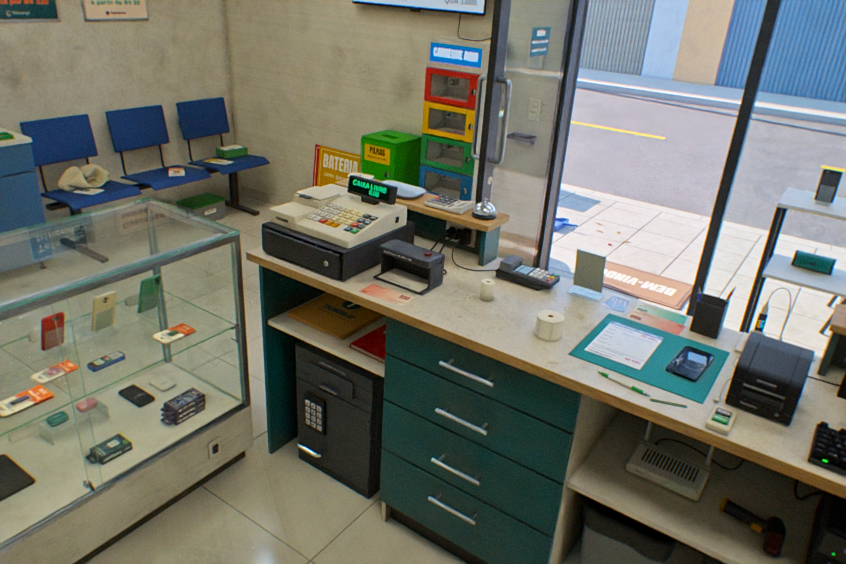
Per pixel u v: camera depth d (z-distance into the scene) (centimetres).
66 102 411.7
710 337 181.3
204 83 490.8
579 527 210.1
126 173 446.9
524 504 184.4
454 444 192.9
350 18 424.3
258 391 293.8
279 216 210.8
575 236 502.7
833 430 141.7
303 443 249.7
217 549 213.1
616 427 200.5
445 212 219.0
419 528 222.8
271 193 523.4
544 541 184.5
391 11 404.7
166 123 474.2
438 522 208.3
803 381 142.1
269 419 249.2
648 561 178.8
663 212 571.7
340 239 198.1
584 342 174.0
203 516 225.5
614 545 183.8
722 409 146.1
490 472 188.0
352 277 203.0
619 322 185.8
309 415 239.2
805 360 147.0
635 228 528.5
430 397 192.4
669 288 422.5
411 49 405.2
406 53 408.2
